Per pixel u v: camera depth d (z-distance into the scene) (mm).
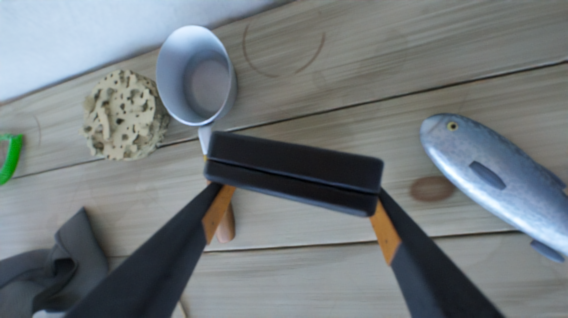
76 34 204
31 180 262
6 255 263
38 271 238
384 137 162
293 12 189
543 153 136
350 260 161
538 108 138
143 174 217
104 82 208
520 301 133
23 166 268
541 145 136
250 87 194
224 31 206
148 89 193
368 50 170
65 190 244
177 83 192
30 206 258
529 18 143
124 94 201
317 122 176
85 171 238
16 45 205
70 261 226
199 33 169
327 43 179
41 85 279
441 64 155
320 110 176
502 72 146
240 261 183
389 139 161
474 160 125
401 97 161
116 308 53
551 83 138
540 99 139
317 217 169
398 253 79
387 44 166
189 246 76
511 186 121
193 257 80
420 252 72
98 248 205
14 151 265
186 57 190
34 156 263
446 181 149
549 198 118
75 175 242
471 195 132
